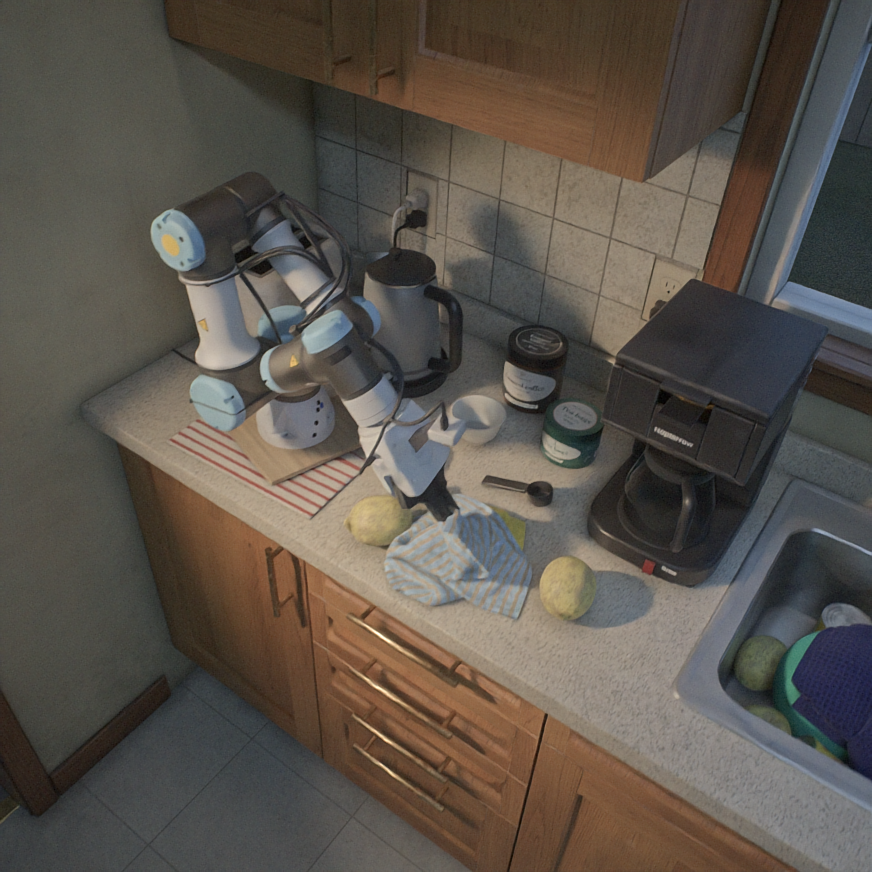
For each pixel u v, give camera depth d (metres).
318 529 1.244
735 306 1.134
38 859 1.730
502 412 1.391
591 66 0.918
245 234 1.106
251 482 1.307
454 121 1.052
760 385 1.001
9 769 1.654
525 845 1.413
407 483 1.067
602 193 1.336
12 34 1.087
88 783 1.857
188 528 1.550
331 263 1.512
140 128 1.308
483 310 1.595
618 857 1.252
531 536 1.254
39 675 1.633
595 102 0.931
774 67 1.083
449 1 0.970
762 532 1.277
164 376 1.504
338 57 1.080
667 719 1.034
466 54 1.001
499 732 1.274
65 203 1.255
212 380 1.162
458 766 1.422
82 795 1.836
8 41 1.087
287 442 1.345
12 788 1.733
